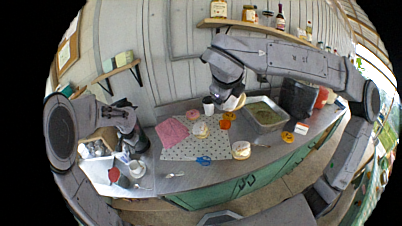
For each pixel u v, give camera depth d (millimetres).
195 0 438
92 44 280
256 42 153
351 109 142
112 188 393
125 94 642
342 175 124
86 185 52
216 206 1030
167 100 812
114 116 196
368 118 86
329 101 1042
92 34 229
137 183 482
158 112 807
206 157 568
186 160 547
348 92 110
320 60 123
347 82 106
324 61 120
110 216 70
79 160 394
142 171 547
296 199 148
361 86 91
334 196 114
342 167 126
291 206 139
